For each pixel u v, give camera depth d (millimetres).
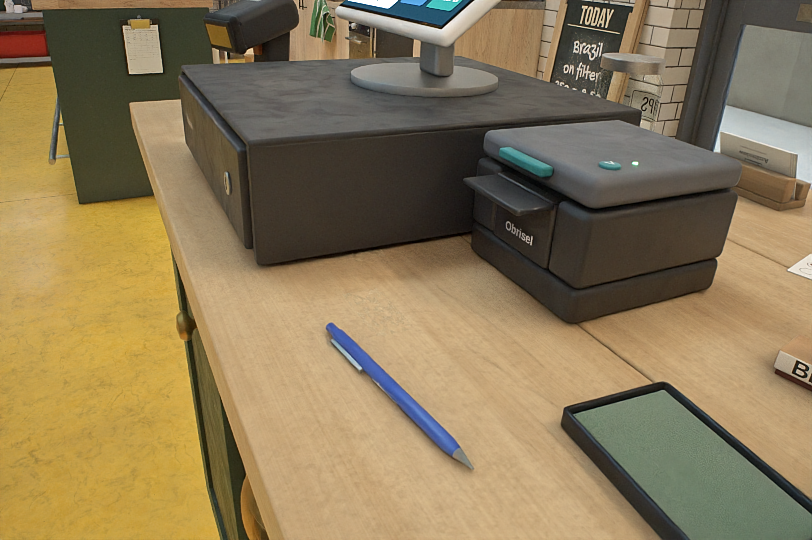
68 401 1666
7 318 2020
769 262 512
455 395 339
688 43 2927
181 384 1756
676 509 261
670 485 273
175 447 1532
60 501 1361
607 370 365
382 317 409
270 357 364
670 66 2939
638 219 390
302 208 451
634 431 305
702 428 308
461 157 492
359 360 355
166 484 1423
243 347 372
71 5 2578
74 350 1878
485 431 314
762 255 526
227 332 386
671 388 333
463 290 447
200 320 425
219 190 525
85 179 2899
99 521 1320
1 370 1772
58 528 1297
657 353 383
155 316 2072
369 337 387
